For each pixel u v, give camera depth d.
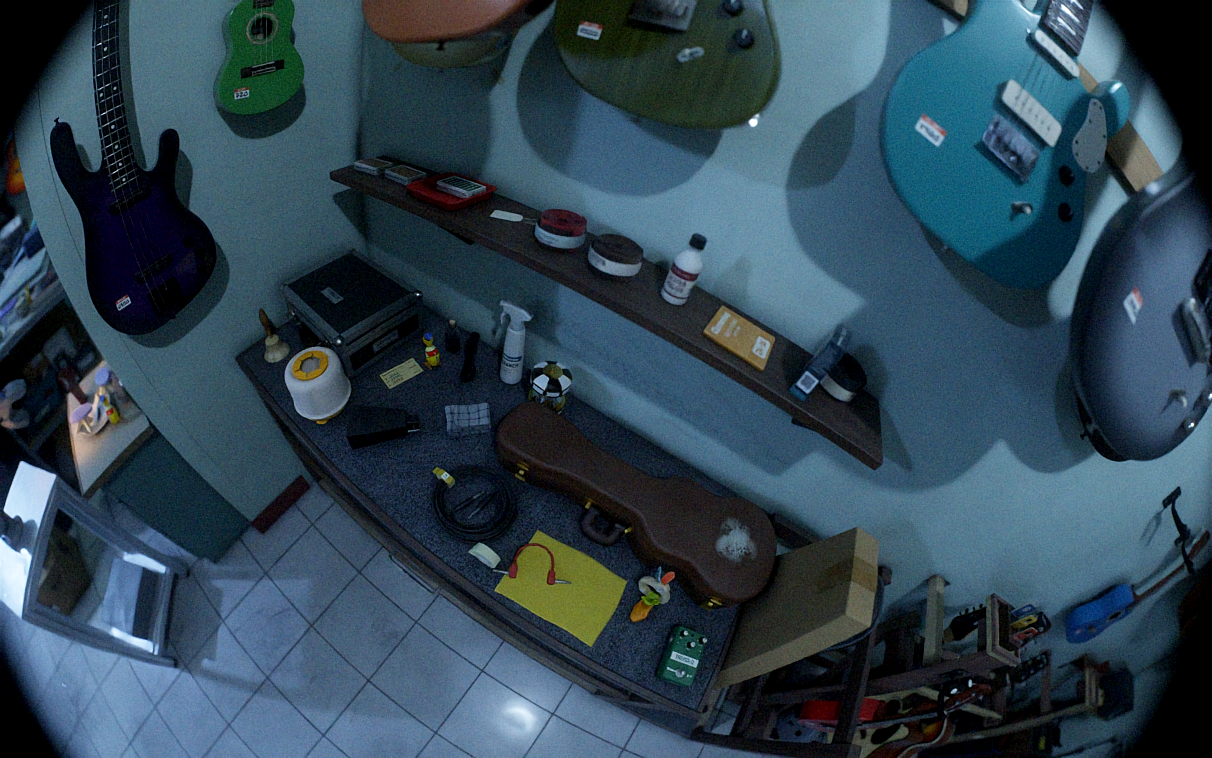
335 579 1.205
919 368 0.537
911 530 0.730
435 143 0.739
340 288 0.896
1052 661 0.595
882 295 0.511
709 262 0.642
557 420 0.845
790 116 0.424
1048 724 0.513
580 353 0.937
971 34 0.150
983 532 0.607
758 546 0.752
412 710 0.990
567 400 1.024
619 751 1.053
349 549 1.299
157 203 0.361
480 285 0.961
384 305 0.893
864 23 0.274
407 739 0.913
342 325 0.817
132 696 0.469
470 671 1.146
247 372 0.805
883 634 0.901
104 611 0.502
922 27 0.229
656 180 0.593
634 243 0.623
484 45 0.425
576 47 0.386
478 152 0.710
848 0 0.261
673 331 0.567
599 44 0.372
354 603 1.174
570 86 0.540
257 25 0.338
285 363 0.861
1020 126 0.179
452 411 0.890
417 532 0.707
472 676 1.135
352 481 0.731
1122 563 0.320
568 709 1.133
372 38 0.592
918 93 0.238
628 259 0.586
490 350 1.073
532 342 0.997
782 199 0.512
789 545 0.985
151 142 0.317
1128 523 0.297
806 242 0.533
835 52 0.327
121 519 0.886
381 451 0.795
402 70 0.634
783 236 0.547
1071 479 0.405
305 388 0.693
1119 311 0.118
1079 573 0.441
